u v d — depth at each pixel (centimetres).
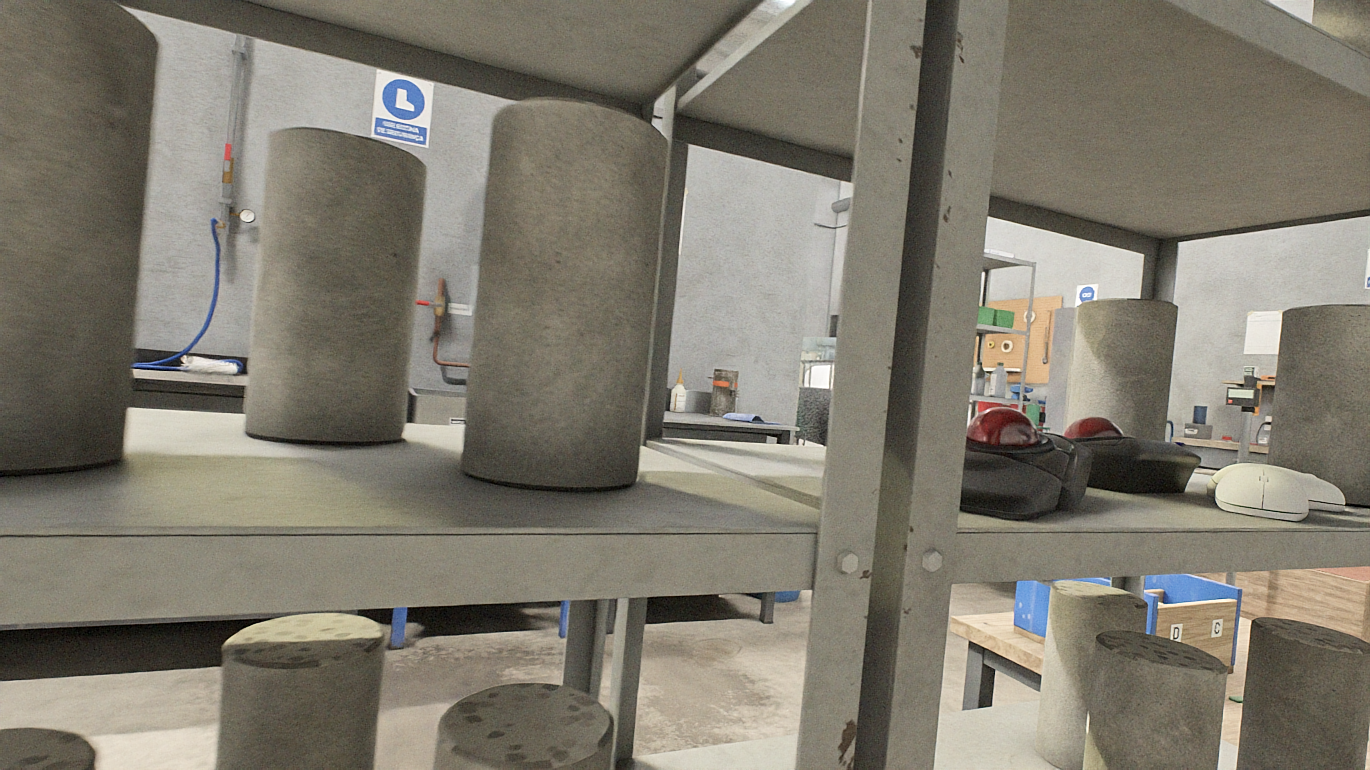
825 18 51.6
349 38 60.4
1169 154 71.4
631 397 38.2
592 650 72.1
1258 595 270.3
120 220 30.7
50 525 21.6
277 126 250.6
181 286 241.4
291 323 44.1
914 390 35.2
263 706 44.4
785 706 205.4
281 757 44.6
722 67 60.7
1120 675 61.8
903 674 35.0
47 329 28.2
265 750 44.4
